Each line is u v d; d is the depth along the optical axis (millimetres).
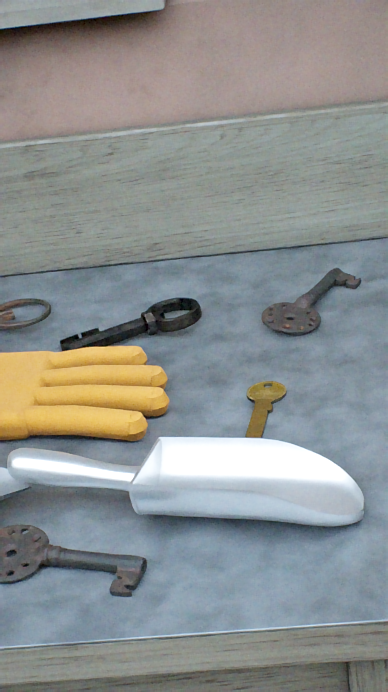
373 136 1030
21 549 744
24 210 1075
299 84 1022
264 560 719
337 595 685
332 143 1035
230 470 781
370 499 756
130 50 1013
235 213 1069
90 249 1091
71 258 1096
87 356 916
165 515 769
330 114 1023
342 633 670
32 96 1036
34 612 705
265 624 672
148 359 943
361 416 837
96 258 1095
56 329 1006
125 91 1030
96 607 702
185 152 1044
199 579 712
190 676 729
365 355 907
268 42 1006
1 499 765
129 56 1016
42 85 1031
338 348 921
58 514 784
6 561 738
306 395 870
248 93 1027
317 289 986
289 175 1050
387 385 867
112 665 688
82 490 804
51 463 766
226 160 1046
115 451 839
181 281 1054
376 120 1024
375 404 848
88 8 970
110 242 1087
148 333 974
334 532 733
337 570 703
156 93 1030
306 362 909
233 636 674
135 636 677
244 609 685
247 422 849
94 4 969
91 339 958
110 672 690
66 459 767
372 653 676
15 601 716
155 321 966
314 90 1024
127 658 685
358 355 908
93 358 915
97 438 856
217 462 784
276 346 936
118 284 1065
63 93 1033
